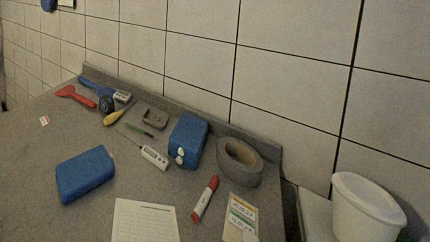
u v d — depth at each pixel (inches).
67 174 19.79
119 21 36.52
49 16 51.72
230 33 24.87
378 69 17.56
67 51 47.88
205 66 27.19
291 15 21.00
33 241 15.65
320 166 20.56
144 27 33.05
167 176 20.96
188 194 19.23
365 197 14.73
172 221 17.03
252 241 14.05
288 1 21.06
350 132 18.98
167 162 21.89
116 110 31.33
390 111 17.34
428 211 16.52
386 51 17.19
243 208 18.02
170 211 17.76
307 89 20.69
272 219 17.31
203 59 27.28
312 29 20.06
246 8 23.54
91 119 29.25
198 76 27.93
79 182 19.06
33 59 59.57
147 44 32.96
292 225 22.51
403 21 16.50
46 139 25.52
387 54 17.17
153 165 22.17
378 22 17.34
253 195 19.22
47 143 24.91
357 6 18.03
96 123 28.46
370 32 17.67
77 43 45.09
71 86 37.67
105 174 20.09
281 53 21.85
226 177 20.93
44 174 20.99
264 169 21.87
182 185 20.06
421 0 15.86
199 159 22.57
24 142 25.01
